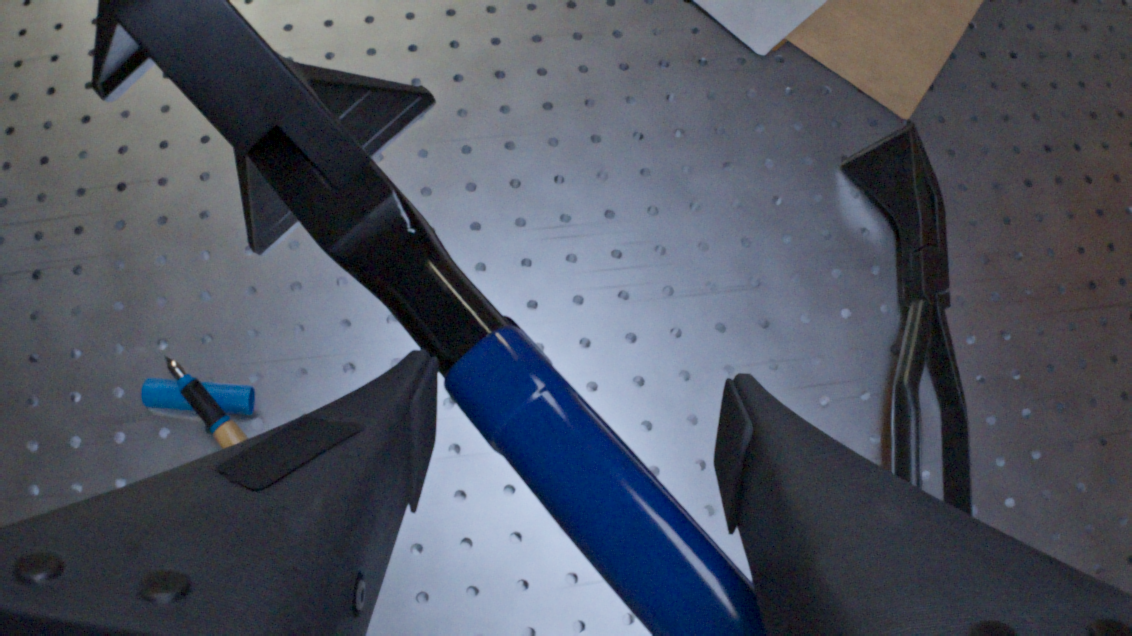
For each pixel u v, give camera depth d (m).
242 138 0.153
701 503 0.506
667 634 0.121
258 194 0.216
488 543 0.488
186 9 0.144
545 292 0.535
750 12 0.608
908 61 0.613
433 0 0.591
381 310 0.522
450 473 0.498
